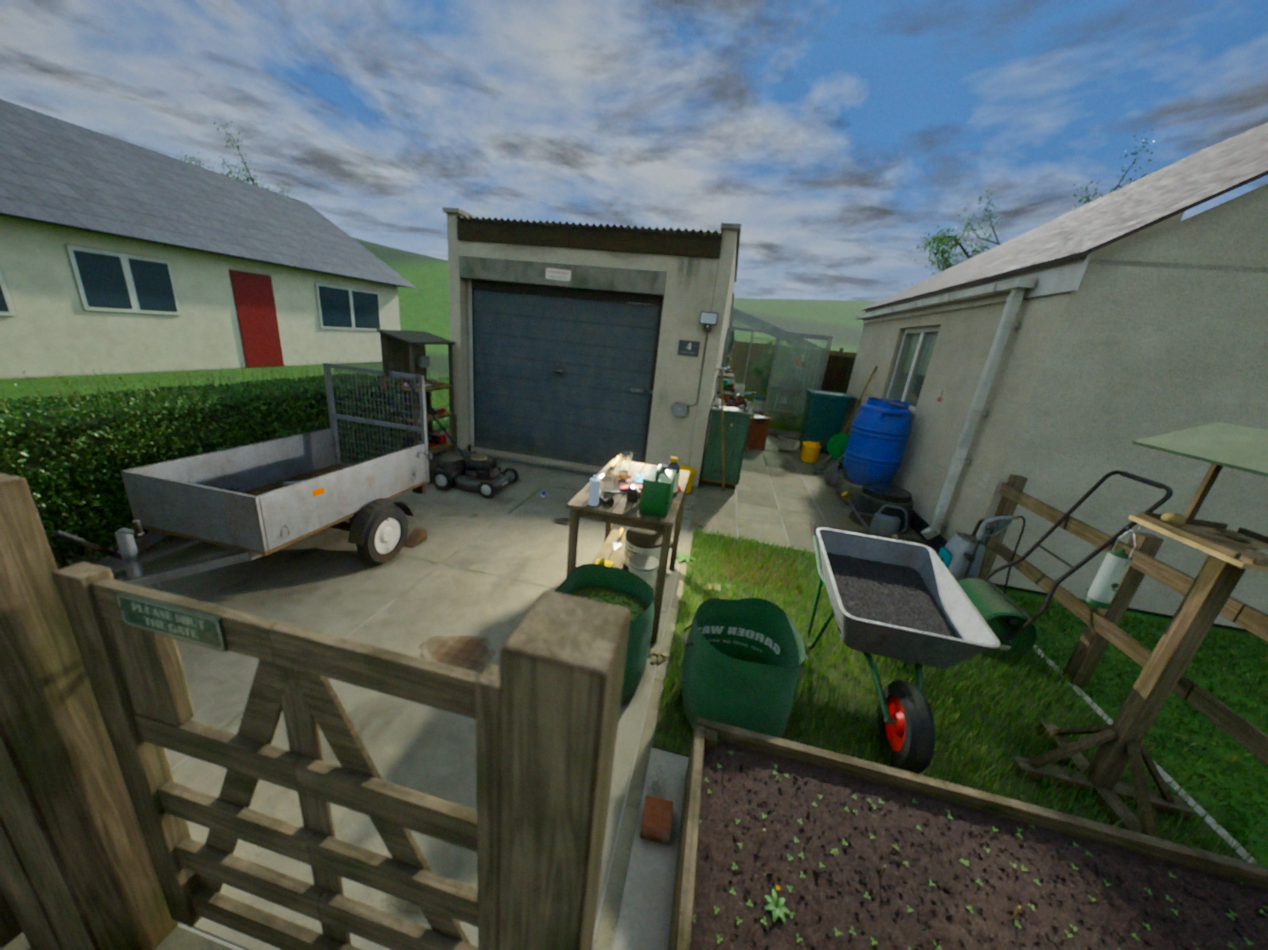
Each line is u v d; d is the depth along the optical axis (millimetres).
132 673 896
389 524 2933
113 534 2567
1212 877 1331
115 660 893
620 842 1479
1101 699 2382
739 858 1241
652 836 1485
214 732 912
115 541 2613
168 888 1105
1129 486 3160
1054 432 3165
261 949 1163
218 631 789
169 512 2284
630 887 1365
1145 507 3176
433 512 3776
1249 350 2814
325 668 762
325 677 816
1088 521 3279
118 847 1030
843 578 2339
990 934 1138
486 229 4765
